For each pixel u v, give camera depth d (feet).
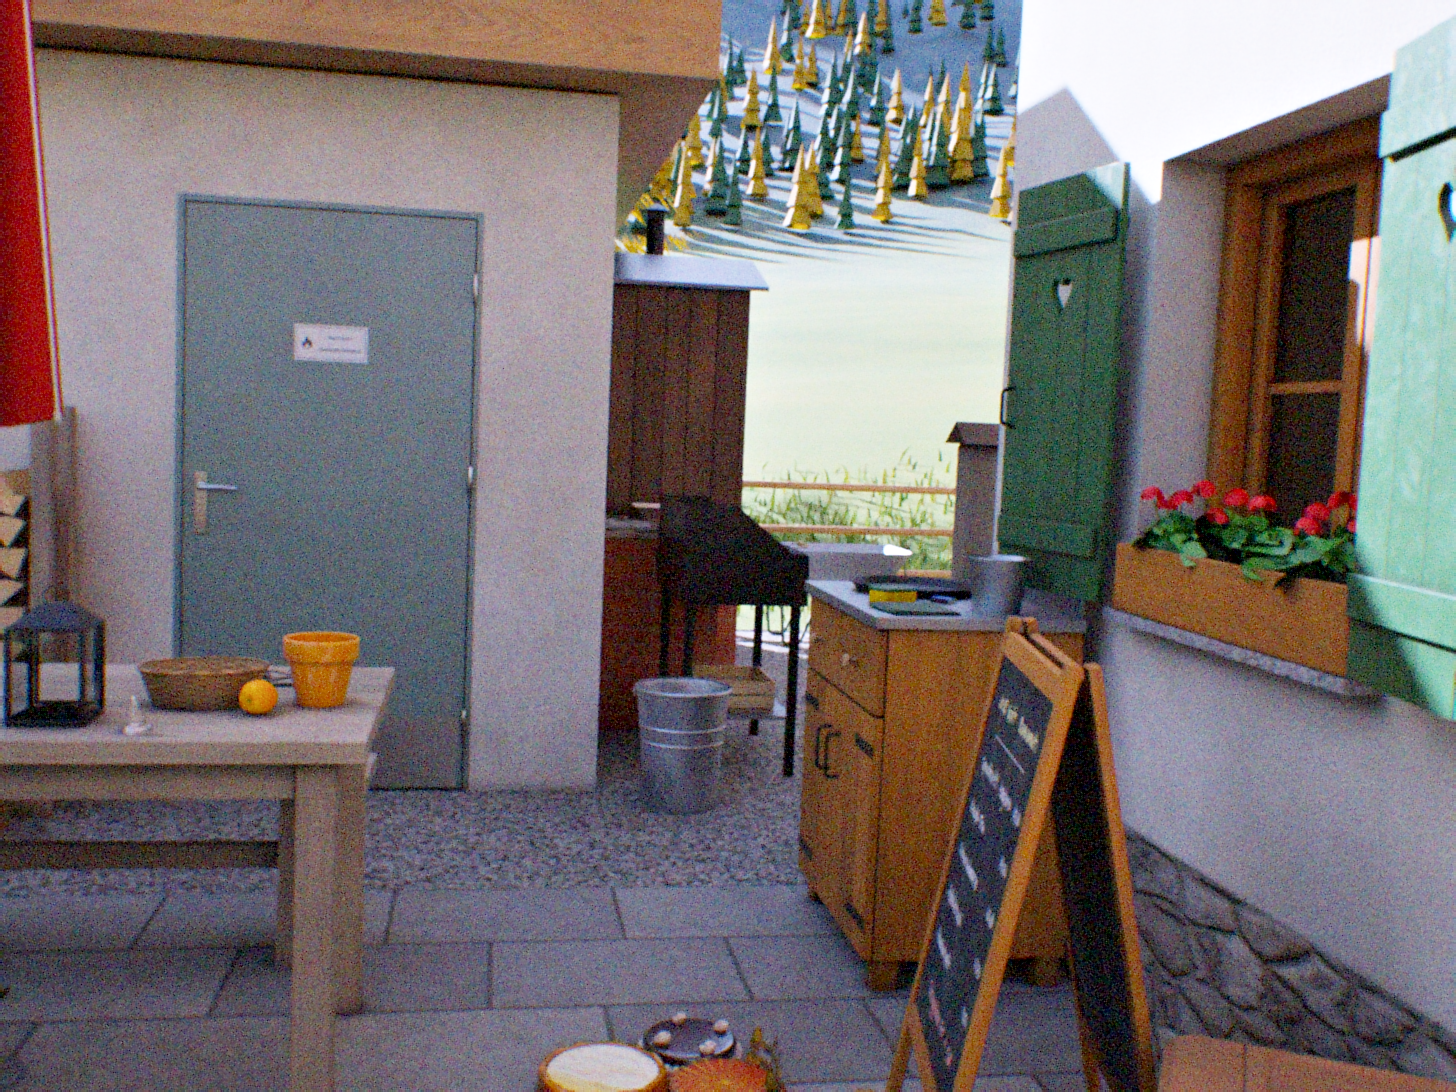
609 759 17.753
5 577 13.958
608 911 12.176
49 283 8.381
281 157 15.052
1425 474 6.522
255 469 15.281
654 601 19.409
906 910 10.599
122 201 14.821
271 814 14.700
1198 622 8.934
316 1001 7.992
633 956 11.164
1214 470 10.167
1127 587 9.941
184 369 15.072
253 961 10.739
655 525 19.949
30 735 7.576
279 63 14.896
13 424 8.357
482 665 15.880
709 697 15.229
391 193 15.276
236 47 14.314
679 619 19.490
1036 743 7.033
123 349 14.947
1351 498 7.936
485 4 14.331
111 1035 9.376
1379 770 7.394
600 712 19.413
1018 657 7.886
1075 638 10.643
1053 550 10.731
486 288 15.533
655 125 17.170
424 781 15.877
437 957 10.973
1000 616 10.627
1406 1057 7.086
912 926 10.618
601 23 14.542
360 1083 8.848
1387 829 7.315
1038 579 11.021
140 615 15.207
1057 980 10.905
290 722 8.163
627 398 21.887
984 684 10.550
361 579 15.572
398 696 15.750
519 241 15.550
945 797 10.575
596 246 15.697
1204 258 10.140
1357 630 7.157
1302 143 9.170
